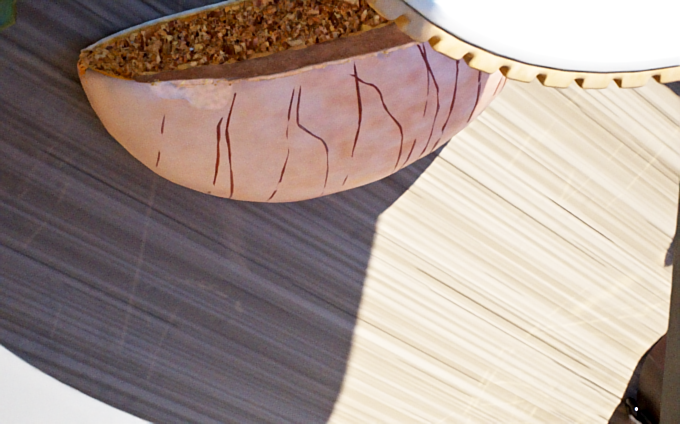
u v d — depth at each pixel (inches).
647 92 13.78
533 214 14.17
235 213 12.86
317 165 11.73
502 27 6.85
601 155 14.04
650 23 7.32
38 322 12.78
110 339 13.18
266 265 13.34
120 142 11.58
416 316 14.41
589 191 14.26
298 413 14.61
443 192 13.59
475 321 14.75
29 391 2.36
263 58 11.06
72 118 11.71
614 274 15.09
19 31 11.11
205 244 12.94
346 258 13.64
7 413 2.30
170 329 13.37
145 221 12.56
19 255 12.30
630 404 16.12
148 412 13.87
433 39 6.73
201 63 11.10
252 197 12.05
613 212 14.55
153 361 13.52
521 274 14.60
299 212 13.11
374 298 14.06
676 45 7.24
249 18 11.45
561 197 14.17
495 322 14.87
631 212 14.64
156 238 12.71
